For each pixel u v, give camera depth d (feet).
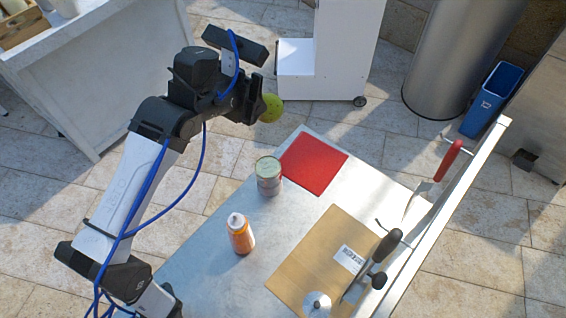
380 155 7.089
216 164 7.058
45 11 5.275
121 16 5.962
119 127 7.177
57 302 5.754
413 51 8.568
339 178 3.613
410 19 8.055
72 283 5.904
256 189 3.567
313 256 3.186
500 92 7.068
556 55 5.122
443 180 6.765
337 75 7.115
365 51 6.605
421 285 5.768
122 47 6.280
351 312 2.938
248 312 2.964
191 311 2.978
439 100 7.062
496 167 6.890
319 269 3.126
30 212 6.596
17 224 6.478
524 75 7.281
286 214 3.418
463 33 5.826
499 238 6.153
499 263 5.931
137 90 7.037
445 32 6.021
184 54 1.791
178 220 6.447
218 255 3.222
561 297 5.641
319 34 6.320
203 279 3.113
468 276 5.829
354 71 7.017
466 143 7.197
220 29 2.065
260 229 3.343
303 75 7.132
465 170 2.056
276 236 3.304
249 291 3.052
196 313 2.969
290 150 3.781
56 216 6.542
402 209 3.421
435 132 7.356
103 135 6.971
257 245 3.263
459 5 5.577
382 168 6.942
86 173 7.011
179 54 1.785
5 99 8.077
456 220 6.339
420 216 3.380
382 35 8.825
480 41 5.852
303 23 9.275
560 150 6.042
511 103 6.033
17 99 8.071
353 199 3.486
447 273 5.860
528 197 6.547
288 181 3.607
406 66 8.372
